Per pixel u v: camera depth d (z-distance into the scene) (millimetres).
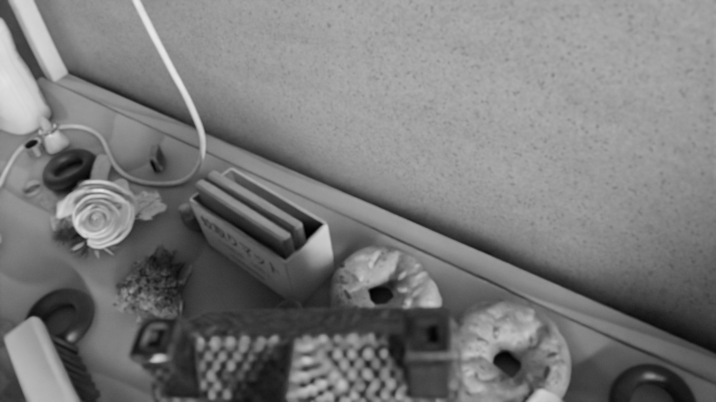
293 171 525
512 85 336
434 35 346
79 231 447
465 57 343
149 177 538
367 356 208
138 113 624
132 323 413
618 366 350
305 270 392
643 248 357
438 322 188
